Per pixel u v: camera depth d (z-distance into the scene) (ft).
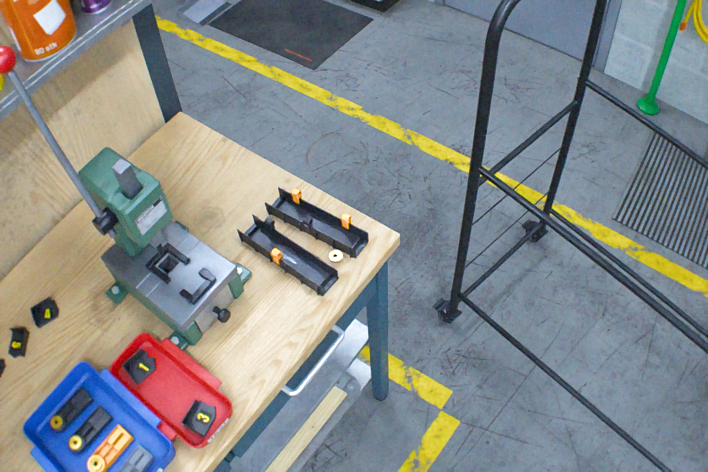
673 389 6.227
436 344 6.742
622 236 7.583
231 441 3.215
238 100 9.259
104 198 3.036
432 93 9.270
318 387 5.088
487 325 6.872
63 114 3.872
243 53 9.986
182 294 3.433
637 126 8.833
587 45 5.215
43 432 3.130
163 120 4.821
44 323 3.604
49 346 3.514
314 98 9.238
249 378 3.432
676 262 7.303
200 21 10.610
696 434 5.851
